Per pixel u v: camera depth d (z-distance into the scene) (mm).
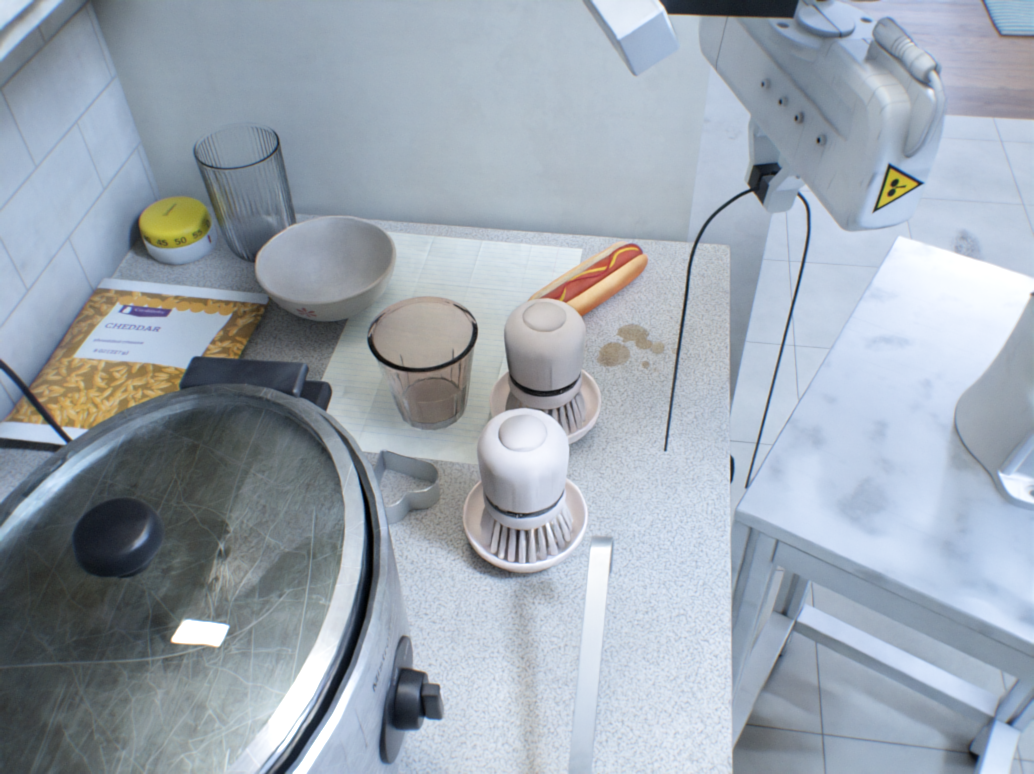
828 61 484
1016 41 3137
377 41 895
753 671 1497
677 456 800
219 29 910
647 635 688
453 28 875
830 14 514
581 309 896
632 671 669
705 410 835
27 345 851
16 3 323
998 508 805
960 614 743
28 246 840
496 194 1001
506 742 636
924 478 828
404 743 614
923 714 1590
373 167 999
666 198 974
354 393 856
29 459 812
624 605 704
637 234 1012
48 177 859
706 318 916
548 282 956
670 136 923
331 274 949
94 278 944
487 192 1000
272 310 935
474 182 994
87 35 897
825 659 1660
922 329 955
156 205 987
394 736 575
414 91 927
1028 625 731
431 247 998
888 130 453
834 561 784
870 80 458
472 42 882
